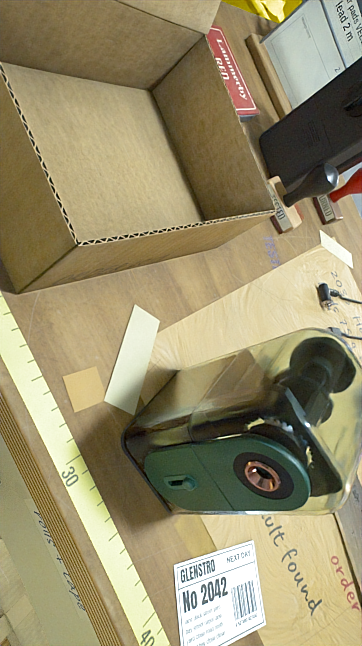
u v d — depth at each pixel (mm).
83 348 275
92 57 322
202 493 244
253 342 397
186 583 276
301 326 462
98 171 323
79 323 278
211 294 377
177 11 319
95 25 295
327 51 547
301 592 345
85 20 288
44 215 217
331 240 573
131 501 267
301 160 480
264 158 509
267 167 508
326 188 439
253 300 416
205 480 236
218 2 339
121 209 327
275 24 646
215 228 306
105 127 341
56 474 241
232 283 402
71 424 255
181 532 286
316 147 467
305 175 481
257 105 538
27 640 662
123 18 299
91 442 260
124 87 371
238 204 371
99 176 322
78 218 297
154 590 261
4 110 214
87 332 280
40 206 217
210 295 375
